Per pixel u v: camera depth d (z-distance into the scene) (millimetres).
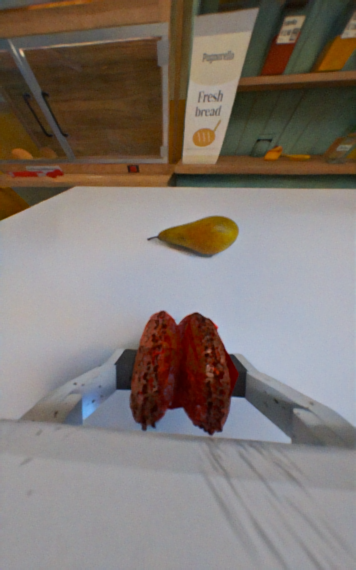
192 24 407
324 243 243
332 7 417
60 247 249
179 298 168
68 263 217
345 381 110
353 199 392
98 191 491
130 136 736
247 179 591
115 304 163
